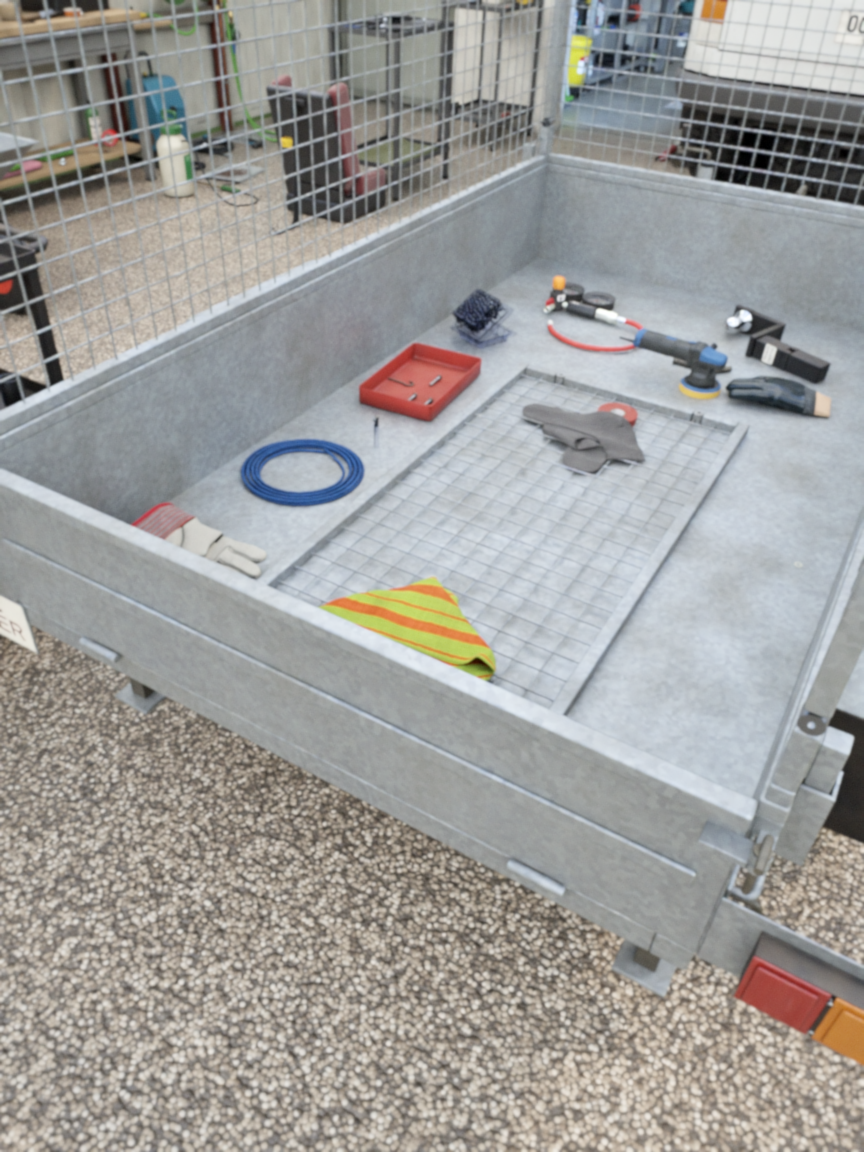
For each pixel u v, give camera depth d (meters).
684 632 1.544
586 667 1.434
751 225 2.613
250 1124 1.350
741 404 2.218
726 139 5.051
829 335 2.570
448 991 1.518
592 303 2.604
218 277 4.066
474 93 6.563
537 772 1.055
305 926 1.603
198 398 1.781
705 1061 1.441
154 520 1.671
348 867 1.700
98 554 1.320
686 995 1.525
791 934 0.979
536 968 1.555
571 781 1.031
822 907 1.663
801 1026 0.994
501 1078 1.412
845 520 1.829
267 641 1.207
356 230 4.643
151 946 1.565
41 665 2.097
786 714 1.237
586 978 1.543
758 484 1.928
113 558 1.303
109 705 2.005
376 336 2.286
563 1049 1.449
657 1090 1.405
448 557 1.692
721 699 1.421
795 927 1.630
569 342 2.454
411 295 2.368
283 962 1.550
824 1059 1.449
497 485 1.868
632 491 1.891
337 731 1.236
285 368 1.997
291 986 1.517
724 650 1.511
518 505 1.837
